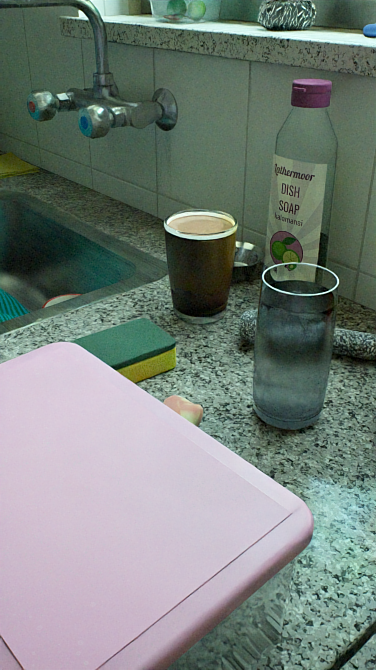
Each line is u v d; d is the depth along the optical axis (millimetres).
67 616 280
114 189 1108
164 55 889
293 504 340
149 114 892
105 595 290
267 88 764
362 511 468
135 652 266
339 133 706
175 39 838
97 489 349
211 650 372
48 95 940
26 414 408
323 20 815
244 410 575
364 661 366
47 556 309
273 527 325
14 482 354
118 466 365
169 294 783
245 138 821
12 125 1336
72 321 722
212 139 870
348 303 761
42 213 1047
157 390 603
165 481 354
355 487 489
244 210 868
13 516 332
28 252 1131
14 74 1253
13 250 1156
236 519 330
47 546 314
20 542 317
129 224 1000
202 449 378
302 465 511
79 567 303
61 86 1131
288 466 510
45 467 365
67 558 308
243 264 853
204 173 907
